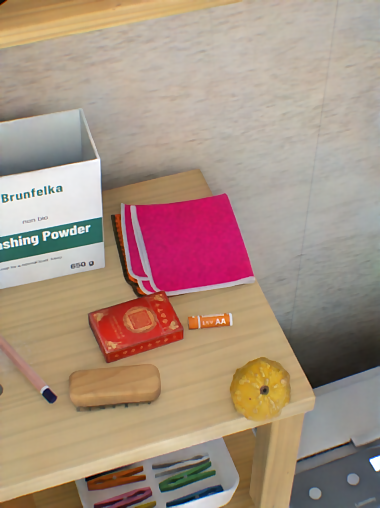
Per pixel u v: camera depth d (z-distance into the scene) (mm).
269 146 1500
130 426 1188
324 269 1739
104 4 1001
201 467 1424
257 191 1556
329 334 1874
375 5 1384
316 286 1764
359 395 1712
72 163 1311
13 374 1228
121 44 1293
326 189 1603
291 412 1224
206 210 1375
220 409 1204
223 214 1366
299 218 1629
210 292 1310
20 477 1145
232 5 1308
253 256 1656
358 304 1840
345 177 1599
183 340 1263
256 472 1360
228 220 1359
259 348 1259
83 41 1272
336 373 1970
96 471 1174
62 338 1261
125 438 1178
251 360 1248
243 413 1158
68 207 1241
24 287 1308
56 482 1163
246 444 1464
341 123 1516
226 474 1412
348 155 1567
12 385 1218
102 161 1415
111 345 1234
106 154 1409
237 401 1154
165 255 1326
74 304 1293
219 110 1421
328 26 1383
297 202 1602
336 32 1394
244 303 1300
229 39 1343
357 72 1457
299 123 1488
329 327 1859
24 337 1261
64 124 1265
